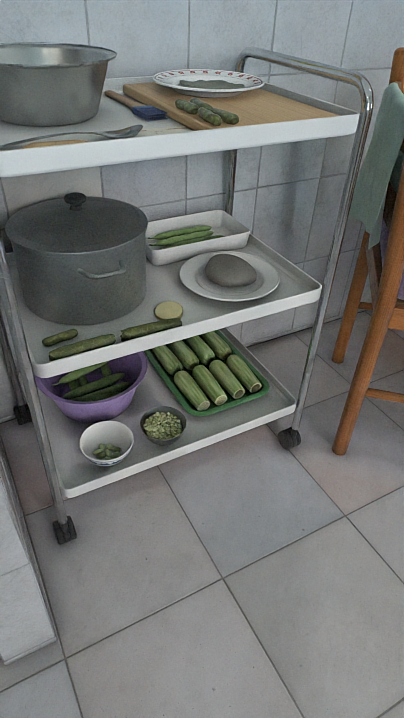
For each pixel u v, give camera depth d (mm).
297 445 1235
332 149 1285
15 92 679
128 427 1021
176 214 1176
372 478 1182
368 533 1065
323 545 1040
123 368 1193
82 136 691
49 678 831
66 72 671
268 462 1210
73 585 956
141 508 1096
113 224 817
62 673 837
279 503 1118
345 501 1128
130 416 1115
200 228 1152
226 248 1092
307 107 810
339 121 737
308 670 853
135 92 873
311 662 863
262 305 887
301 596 954
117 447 1024
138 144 614
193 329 840
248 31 1011
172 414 1084
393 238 879
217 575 981
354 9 1092
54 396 1017
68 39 871
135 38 920
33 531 1044
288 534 1057
